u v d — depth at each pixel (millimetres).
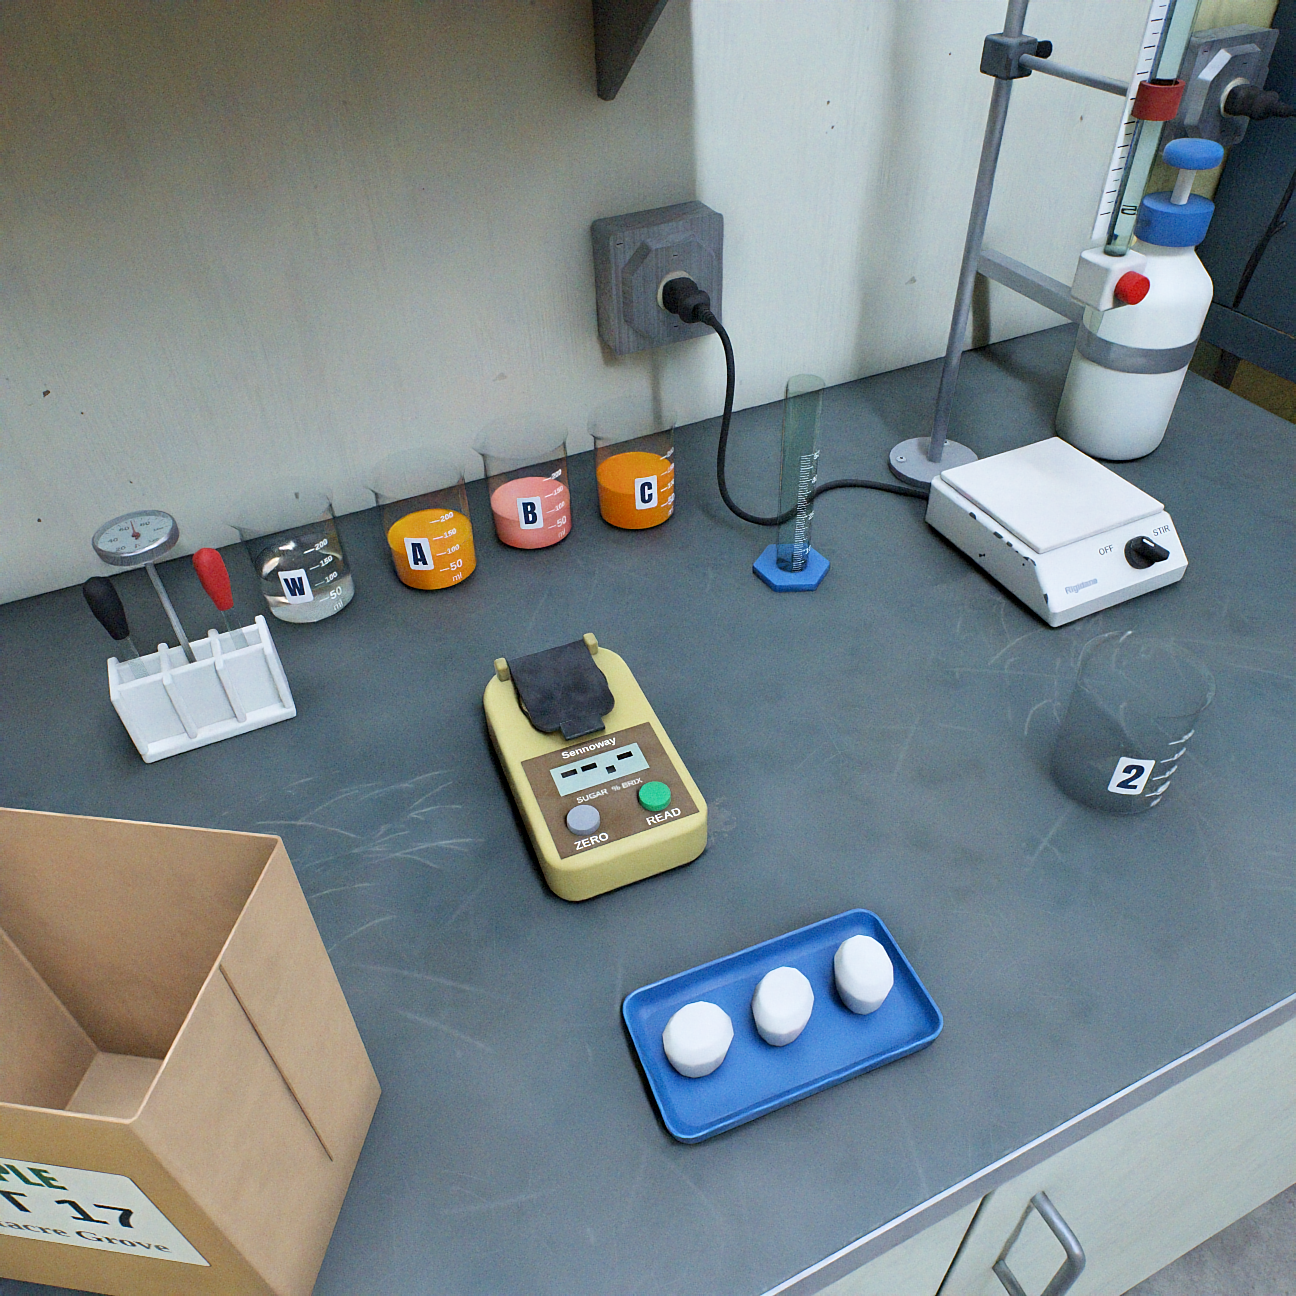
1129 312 828
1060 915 567
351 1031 455
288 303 761
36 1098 479
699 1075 494
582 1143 482
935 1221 481
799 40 809
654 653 741
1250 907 568
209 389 774
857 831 615
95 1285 429
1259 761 647
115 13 618
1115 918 565
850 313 993
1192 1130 700
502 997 539
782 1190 464
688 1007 491
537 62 736
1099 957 547
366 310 789
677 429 984
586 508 886
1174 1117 645
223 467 815
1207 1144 763
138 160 668
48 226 668
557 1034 523
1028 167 980
